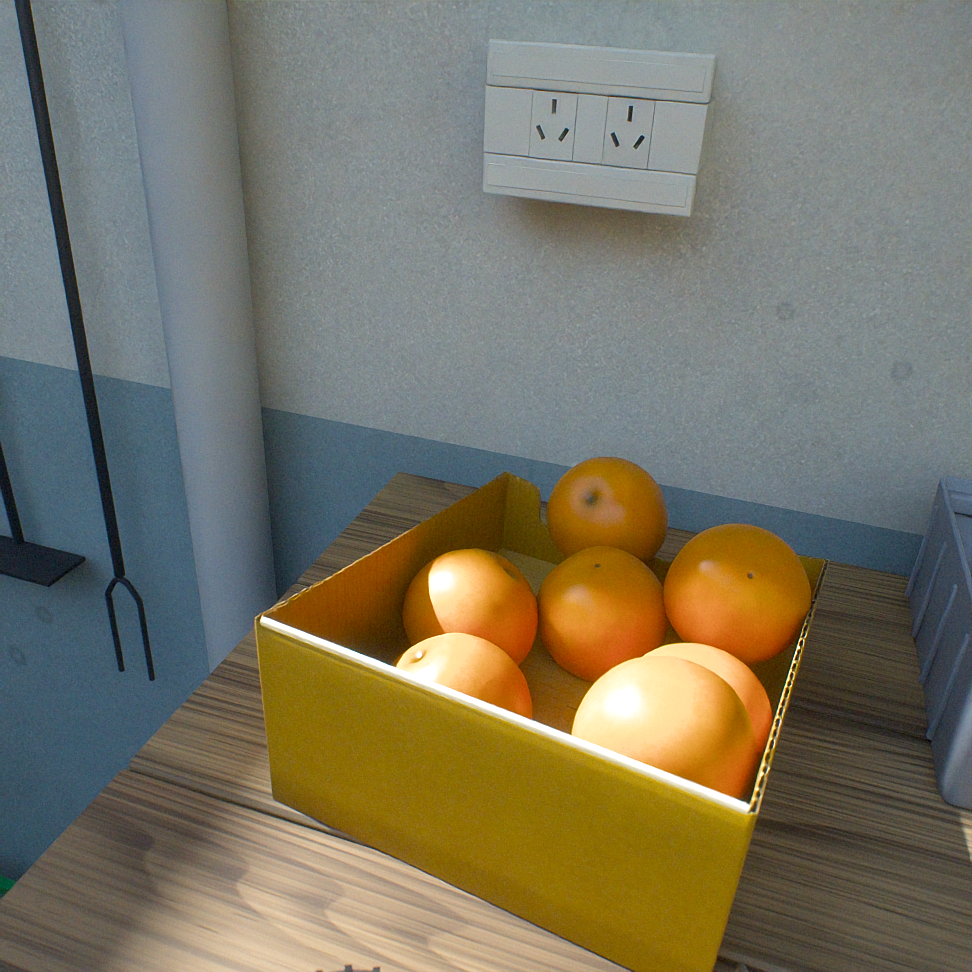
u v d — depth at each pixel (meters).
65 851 0.369
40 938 0.335
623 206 0.514
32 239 0.716
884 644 0.521
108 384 0.761
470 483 0.690
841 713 0.468
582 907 0.333
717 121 0.520
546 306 0.605
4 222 0.717
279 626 0.345
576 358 0.615
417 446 0.690
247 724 0.437
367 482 0.721
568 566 0.457
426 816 0.352
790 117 0.507
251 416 0.666
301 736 0.367
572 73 0.490
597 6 0.512
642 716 0.312
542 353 0.621
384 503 0.633
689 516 0.643
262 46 0.585
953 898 0.372
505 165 0.524
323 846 0.378
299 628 0.376
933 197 0.503
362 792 0.365
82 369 0.727
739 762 0.311
